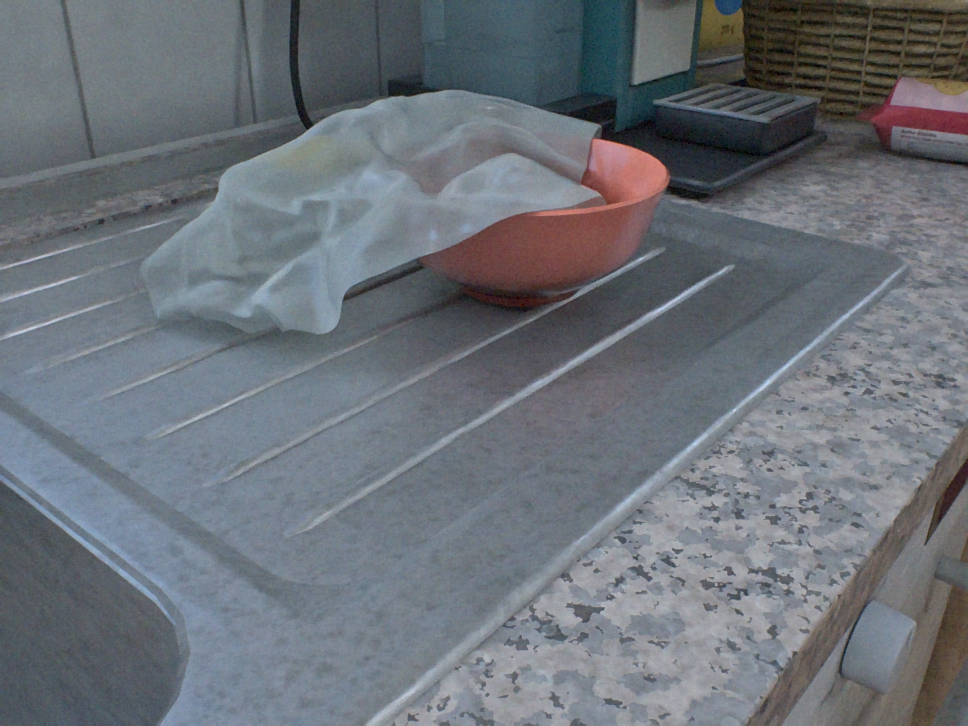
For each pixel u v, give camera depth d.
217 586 0.281
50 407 0.388
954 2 0.738
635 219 0.438
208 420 0.379
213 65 0.751
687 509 0.320
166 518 0.311
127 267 0.528
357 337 0.442
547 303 0.478
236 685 0.246
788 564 0.294
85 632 0.325
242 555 0.303
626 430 0.361
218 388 0.403
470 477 0.343
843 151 0.742
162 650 0.285
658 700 0.245
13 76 0.636
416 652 0.255
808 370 0.410
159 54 0.713
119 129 0.706
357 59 0.865
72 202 0.613
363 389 0.402
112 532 0.304
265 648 0.258
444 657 0.254
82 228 0.585
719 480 0.335
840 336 0.441
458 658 0.257
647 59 0.716
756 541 0.304
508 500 0.320
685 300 0.488
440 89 0.729
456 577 0.285
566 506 0.317
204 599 0.276
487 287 0.448
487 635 0.266
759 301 0.487
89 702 0.344
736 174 0.629
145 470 0.347
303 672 0.250
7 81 0.634
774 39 0.840
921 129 0.694
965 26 0.759
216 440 0.366
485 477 0.343
